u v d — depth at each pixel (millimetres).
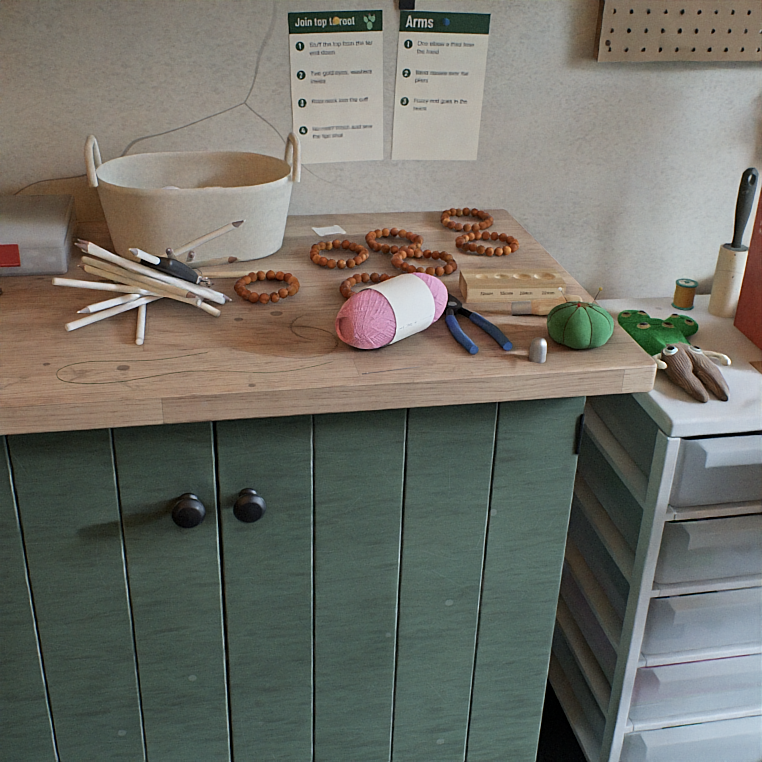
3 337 1034
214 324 1079
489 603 1194
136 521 1048
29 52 1285
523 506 1138
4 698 1118
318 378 974
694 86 1480
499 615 1206
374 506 1098
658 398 1283
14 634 1082
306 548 1106
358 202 1460
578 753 1659
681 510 1304
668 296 1635
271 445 1038
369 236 1319
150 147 1368
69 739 1163
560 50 1417
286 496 1070
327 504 1085
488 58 1402
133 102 1337
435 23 1366
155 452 1015
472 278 1164
